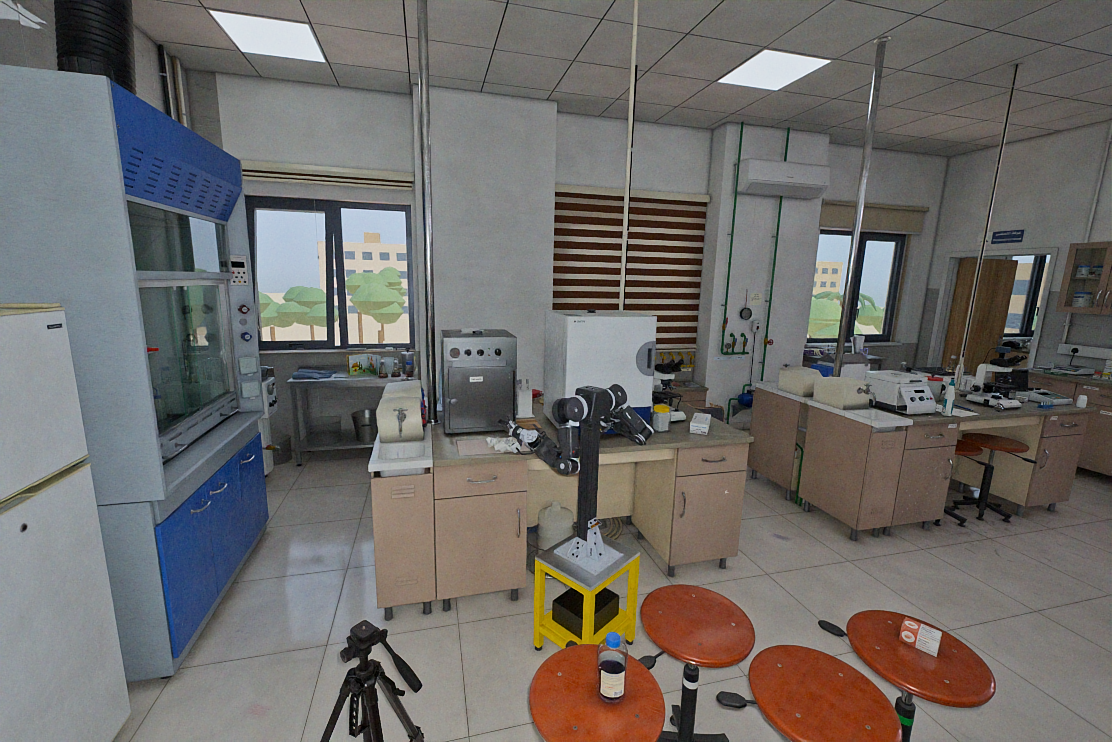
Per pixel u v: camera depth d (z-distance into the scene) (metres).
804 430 3.678
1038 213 5.033
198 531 2.154
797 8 2.789
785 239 5.205
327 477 3.975
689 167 5.043
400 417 2.310
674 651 1.442
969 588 2.695
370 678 1.352
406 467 2.151
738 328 5.261
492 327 4.562
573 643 1.539
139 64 3.184
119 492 1.789
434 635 2.252
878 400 3.292
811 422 3.454
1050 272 4.939
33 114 1.529
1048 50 3.218
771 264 5.218
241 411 2.850
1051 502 3.557
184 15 3.015
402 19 3.003
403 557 2.258
